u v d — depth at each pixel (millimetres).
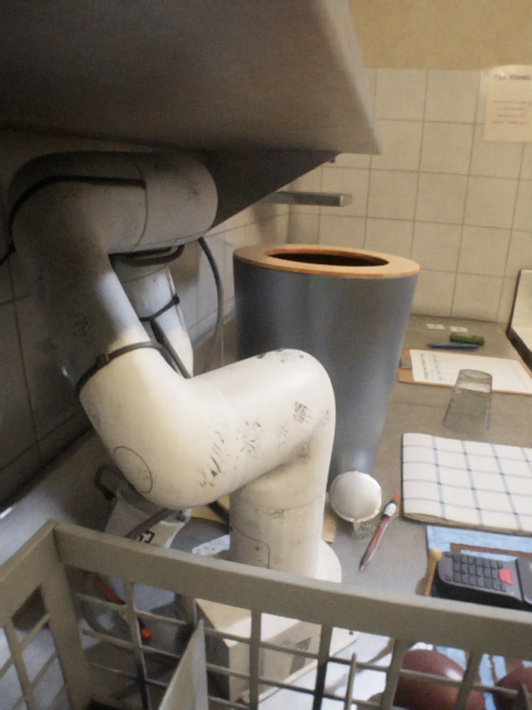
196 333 891
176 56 181
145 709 347
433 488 664
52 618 304
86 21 138
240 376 319
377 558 547
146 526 336
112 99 284
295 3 122
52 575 301
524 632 235
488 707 372
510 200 1390
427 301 1555
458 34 1273
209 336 917
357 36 1337
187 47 168
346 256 726
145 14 132
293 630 376
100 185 324
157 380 274
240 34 151
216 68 202
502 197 1393
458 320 1527
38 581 281
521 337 1380
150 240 380
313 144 638
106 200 327
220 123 418
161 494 277
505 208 1401
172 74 215
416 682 346
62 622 315
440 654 367
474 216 1432
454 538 572
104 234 328
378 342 585
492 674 400
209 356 488
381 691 391
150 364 276
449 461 735
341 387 594
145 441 269
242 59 185
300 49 168
